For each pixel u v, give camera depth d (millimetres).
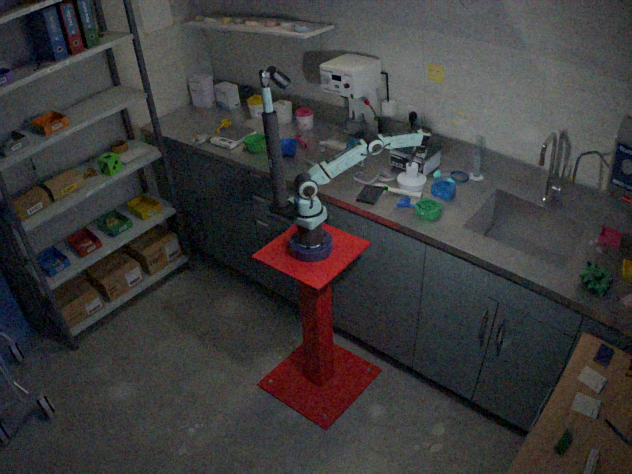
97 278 3097
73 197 2662
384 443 2181
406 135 1836
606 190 1524
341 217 2237
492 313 1819
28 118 2646
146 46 2967
